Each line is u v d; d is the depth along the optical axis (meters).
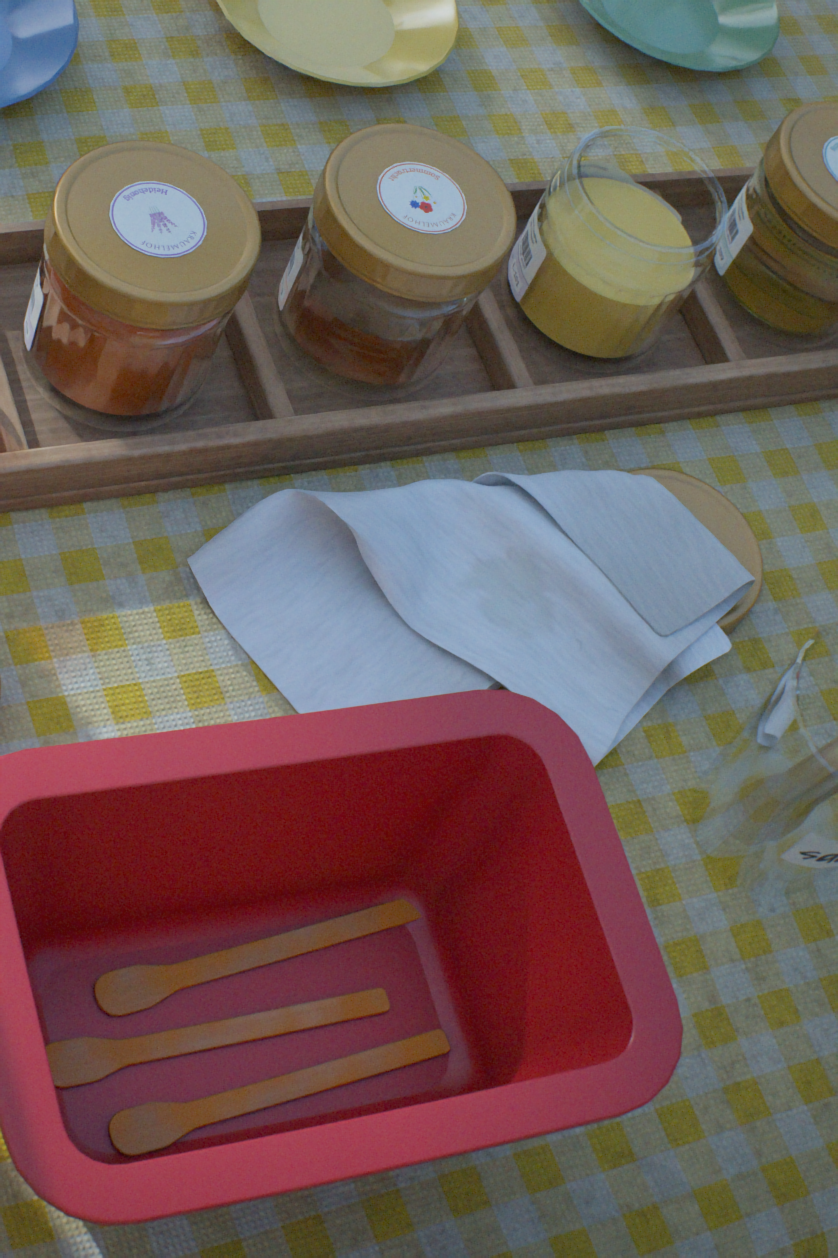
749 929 0.657
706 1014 0.635
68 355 0.673
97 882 0.571
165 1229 0.553
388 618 0.687
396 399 0.735
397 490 0.700
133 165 0.663
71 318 0.660
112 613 0.665
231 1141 0.568
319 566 0.693
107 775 0.537
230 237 0.656
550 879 0.571
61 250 0.639
